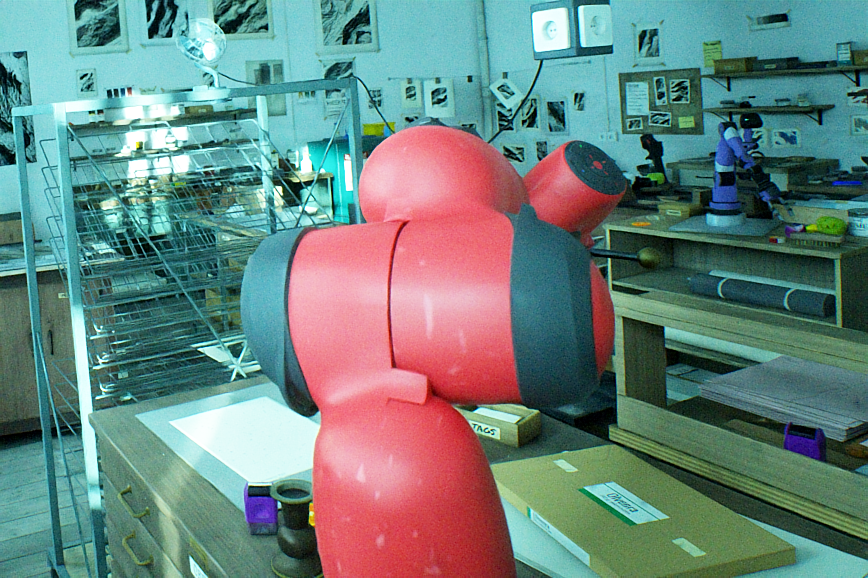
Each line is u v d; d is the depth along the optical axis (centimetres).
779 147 568.3
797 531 118.9
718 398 168.9
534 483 137.7
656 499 127.8
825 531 117.9
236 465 162.1
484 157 51.9
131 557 178.8
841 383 162.7
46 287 393.3
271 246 51.3
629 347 161.2
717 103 610.2
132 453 173.5
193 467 163.4
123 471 178.3
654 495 129.1
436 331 42.9
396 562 39.6
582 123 731.8
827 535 116.8
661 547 114.6
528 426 160.8
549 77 762.8
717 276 330.6
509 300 41.4
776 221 333.5
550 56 161.2
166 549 155.5
